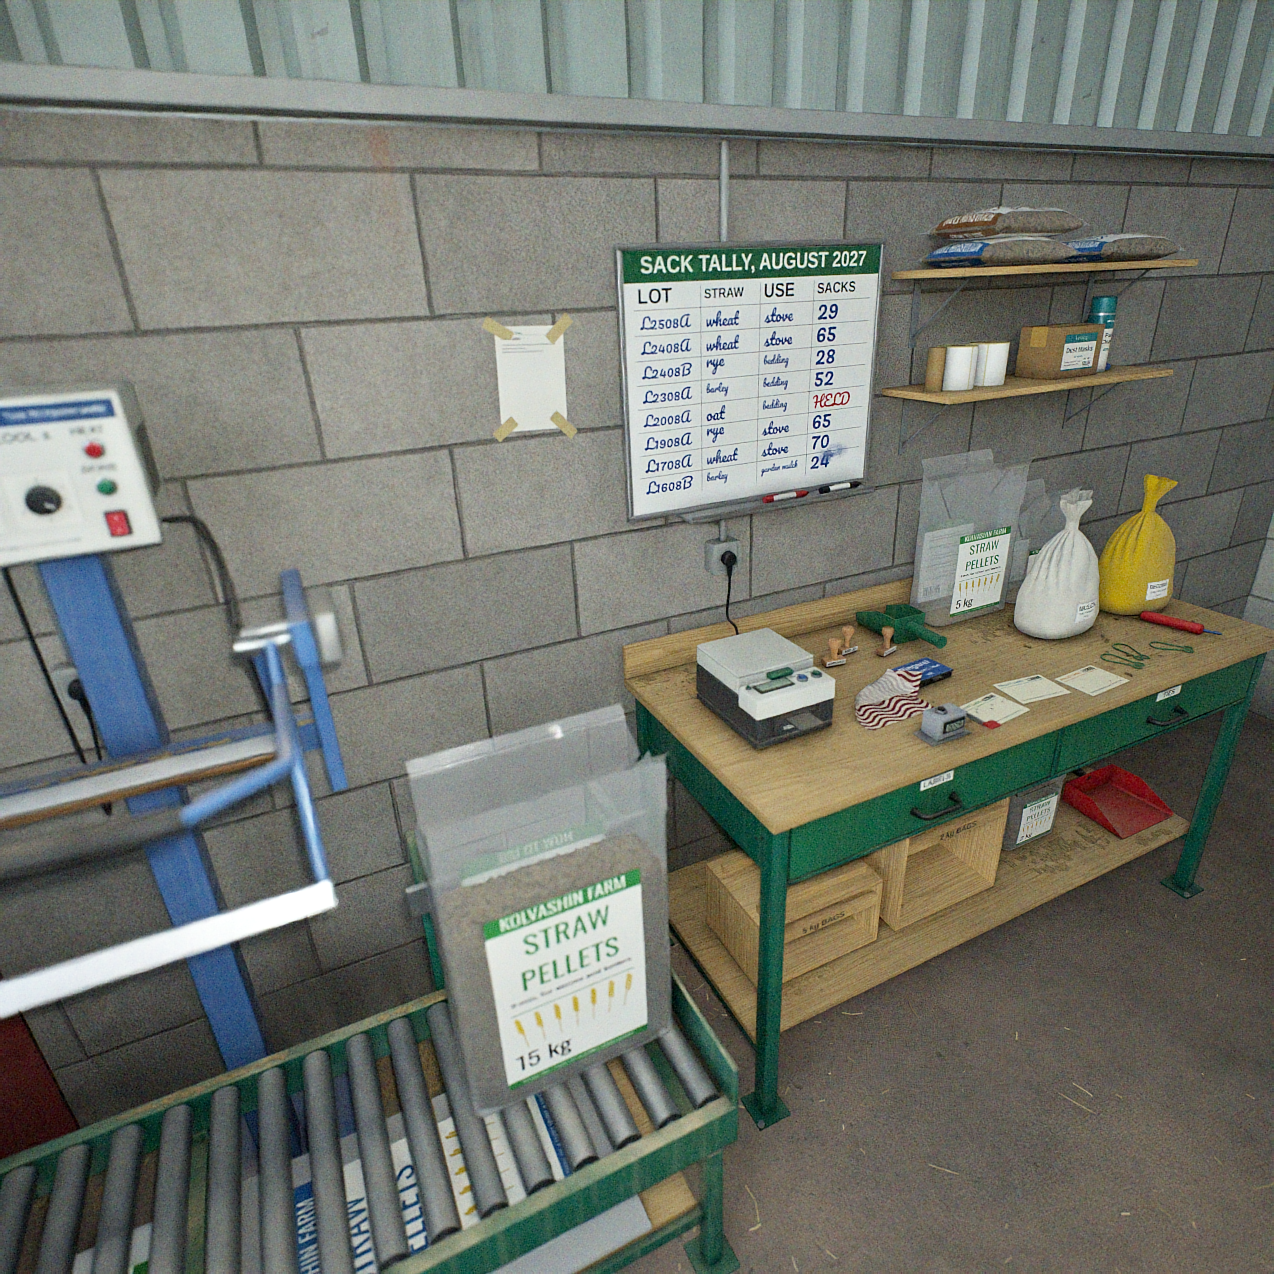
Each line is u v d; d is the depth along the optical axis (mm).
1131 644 2030
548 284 1586
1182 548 2924
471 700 1843
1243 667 2057
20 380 1275
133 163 1242
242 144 1293
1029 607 2062
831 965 1934
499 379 1608
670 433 1772
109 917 1649
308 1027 1967
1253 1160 1680
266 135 1303
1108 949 2216
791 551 2108
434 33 1601
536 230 1540
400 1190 1524
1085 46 2305
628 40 1786
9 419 1013
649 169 1593
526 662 1872
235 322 1376
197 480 1436
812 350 1858
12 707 1435
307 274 1398
